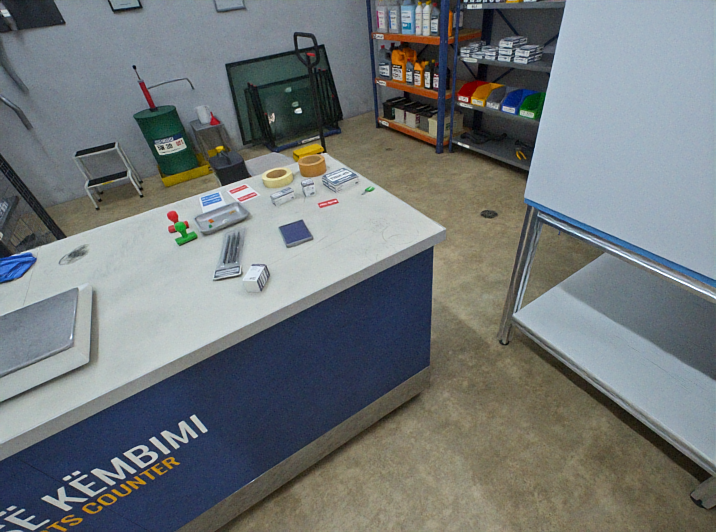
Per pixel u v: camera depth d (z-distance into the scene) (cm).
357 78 456.7
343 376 110.2
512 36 263.3
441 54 299.5
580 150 98.6
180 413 81.6
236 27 360.4
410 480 129.4
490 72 323.6
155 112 336.6
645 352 133.9
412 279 103.6
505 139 330.5
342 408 119.9
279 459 114.9
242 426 96.1
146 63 337.1
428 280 108.3
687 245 85.9
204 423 87.6
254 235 103.5
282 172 132.5
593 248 218.9
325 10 396.3
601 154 94.3
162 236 108.5
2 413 64.8
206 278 89.9
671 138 80.0
